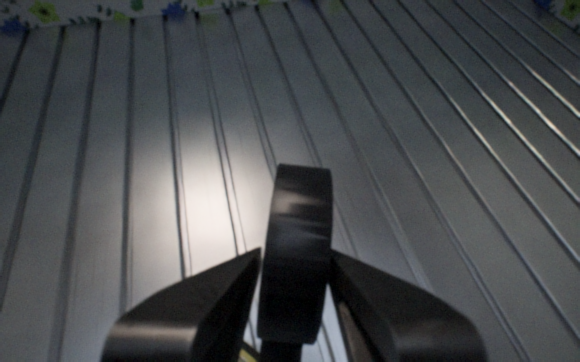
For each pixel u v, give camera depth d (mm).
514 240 319
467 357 63
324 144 382
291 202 119
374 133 395
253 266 123
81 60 457
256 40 500
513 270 301
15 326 260
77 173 352
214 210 327
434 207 347
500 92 448
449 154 384
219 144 392
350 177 356
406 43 510
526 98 442
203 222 318
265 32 534
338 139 388
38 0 468
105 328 261
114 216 319
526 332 270
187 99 419
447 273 297
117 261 293
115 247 301
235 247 305
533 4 595
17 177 341
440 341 64
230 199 348
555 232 327
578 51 512
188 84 435
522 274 299
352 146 397
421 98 435
